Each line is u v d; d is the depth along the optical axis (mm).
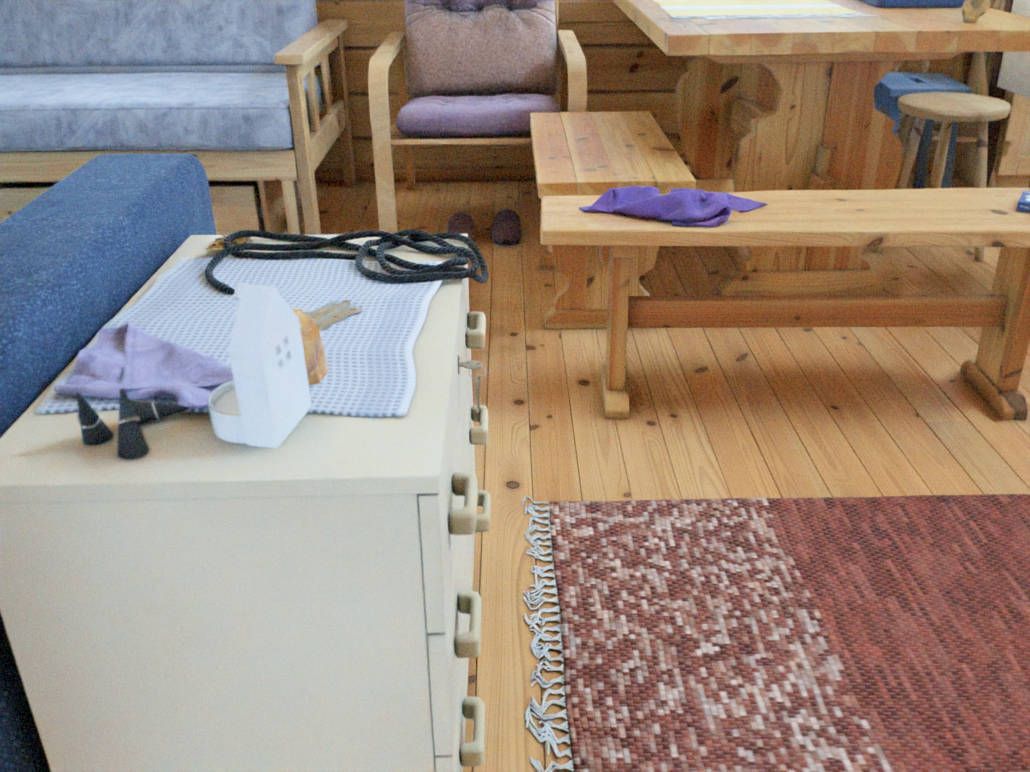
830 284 2729
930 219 1949
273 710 937
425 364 1020
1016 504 1804
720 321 2124
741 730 1319
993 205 2031
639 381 2286
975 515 1773
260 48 3397
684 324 2128
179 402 915
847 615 1528
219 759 964
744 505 1803
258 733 949
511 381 2290
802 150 2569
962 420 2106
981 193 2112
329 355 1032
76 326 1084
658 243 1927
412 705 939
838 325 2123
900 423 2096
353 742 958
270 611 884
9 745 954
